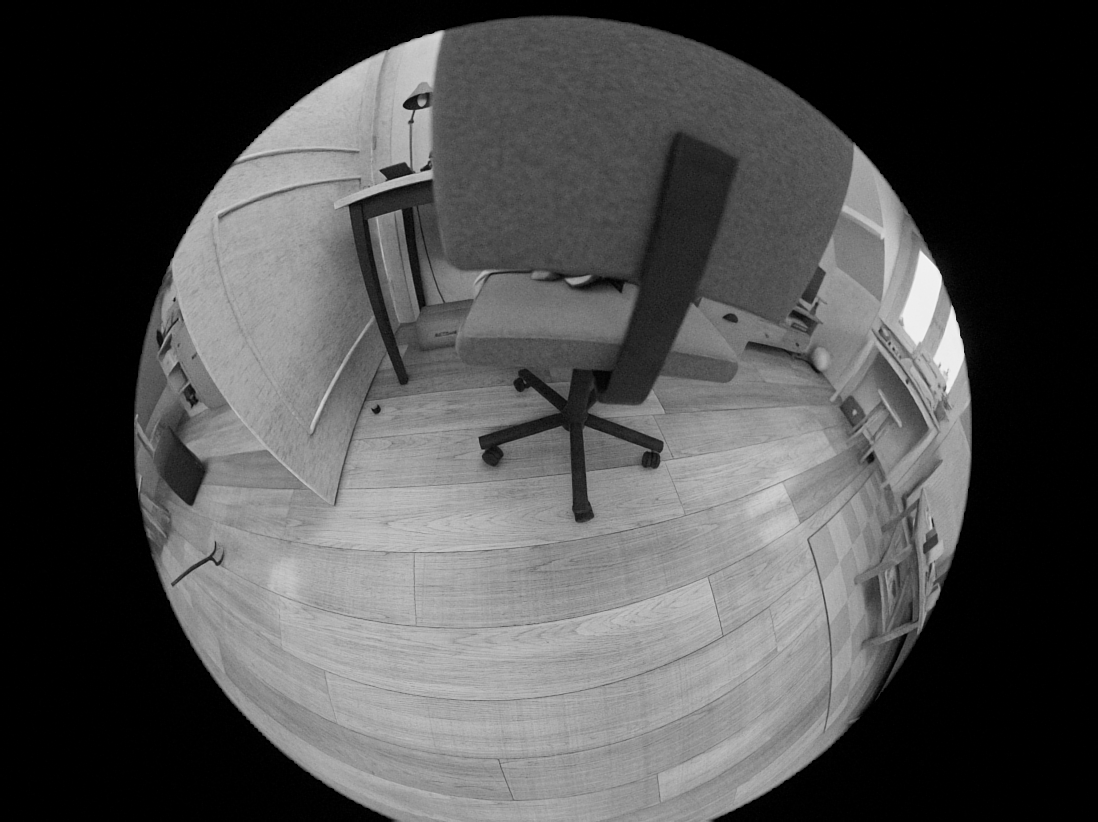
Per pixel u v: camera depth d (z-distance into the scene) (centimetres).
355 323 74.0
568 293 38.0
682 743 23.8
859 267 63.8
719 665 38.6
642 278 18.3
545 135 9.1
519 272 44.0
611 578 55.8
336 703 21.5
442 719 29.0
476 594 51.2
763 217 11.5
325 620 37.4
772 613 45.3
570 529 63.3
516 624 47.7
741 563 56.8
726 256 16.2
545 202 14.1
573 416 68.9
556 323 32.2
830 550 54.2
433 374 95.7
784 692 25.1
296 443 44.3
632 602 52.0
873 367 88.4
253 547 40.5
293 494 57.2
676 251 15.4
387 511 60.8
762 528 63.5
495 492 68.0
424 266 100.8
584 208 14.5
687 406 94.8
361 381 81.8
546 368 101.4
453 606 48.6
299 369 45.3
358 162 37.9
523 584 53.9
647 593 53.3
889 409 54.5
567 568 57.0
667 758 20.9
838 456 86.2
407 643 40.5
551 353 32.3
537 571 56.1
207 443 55.7
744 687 31.9
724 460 79.7
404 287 105.5
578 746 27.1
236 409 23.3
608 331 32.2
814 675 23.8
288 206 20.2
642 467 76.1
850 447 92.3
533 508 66.1
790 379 125.0
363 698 26.4
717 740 21.2
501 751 24.9
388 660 36.3
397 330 117.4
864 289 72.7
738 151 7.0
